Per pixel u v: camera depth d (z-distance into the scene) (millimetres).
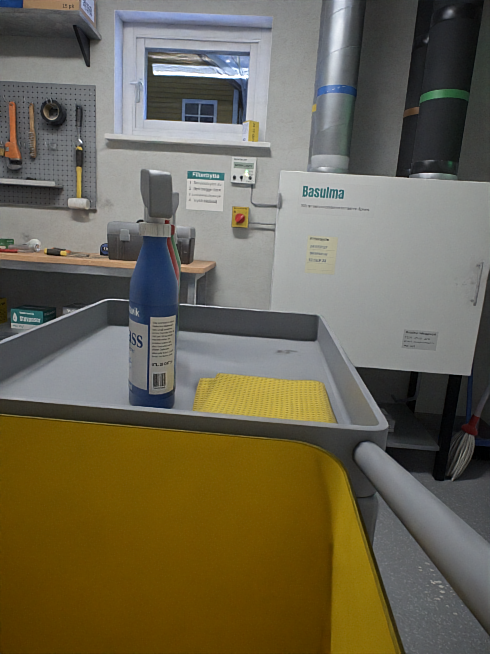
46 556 385
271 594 378
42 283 2496
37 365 615
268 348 789
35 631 402
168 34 2304
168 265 466
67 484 370
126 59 2342
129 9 2183
